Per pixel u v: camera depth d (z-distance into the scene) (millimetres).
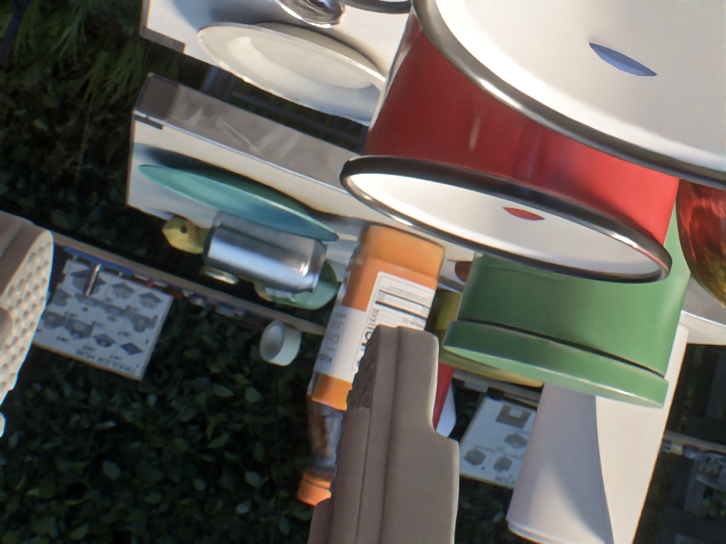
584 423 845
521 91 150
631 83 159
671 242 428
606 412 826
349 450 136
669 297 426
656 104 160
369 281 807
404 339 159
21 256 142
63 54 3145
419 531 126
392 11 342
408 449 138
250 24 421
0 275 137
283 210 902
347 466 134
